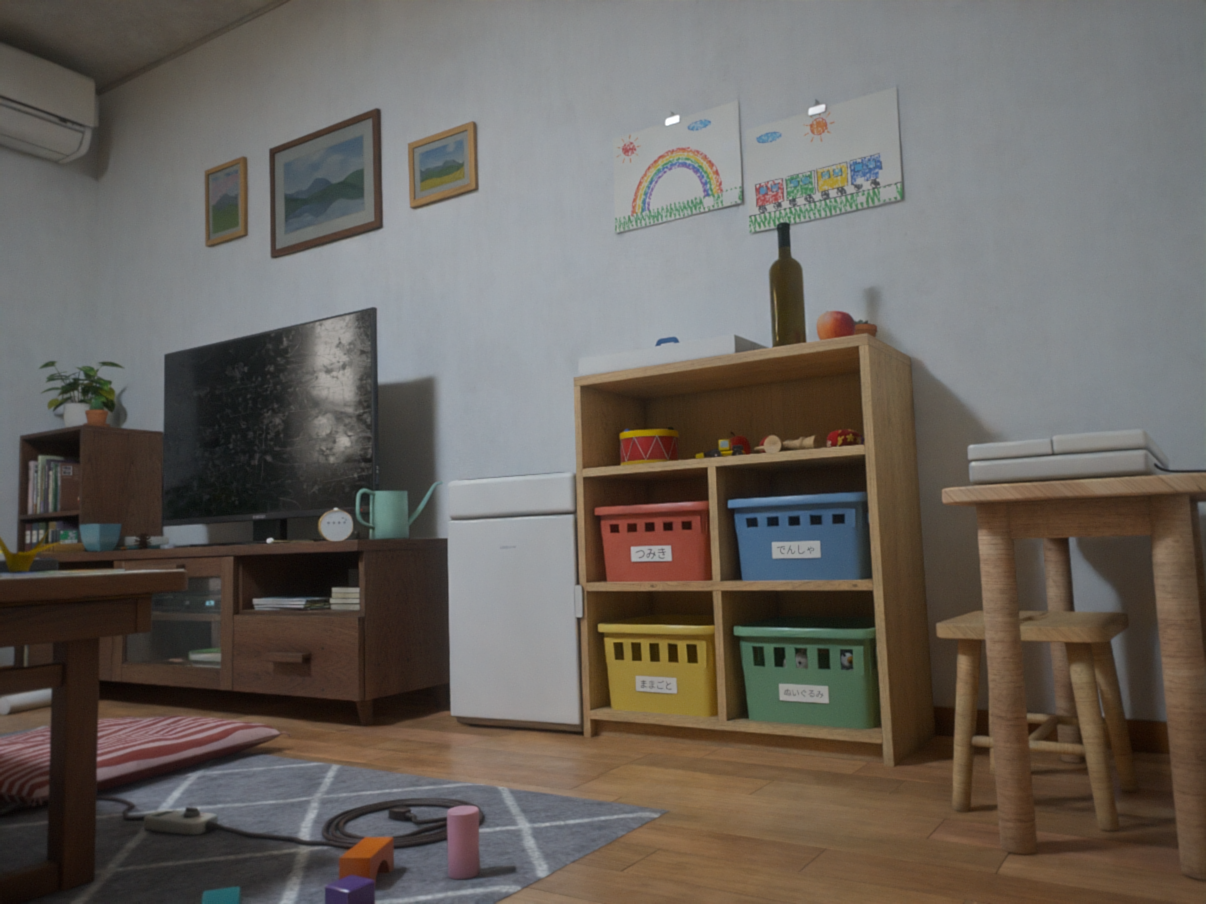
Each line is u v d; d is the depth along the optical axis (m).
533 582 2.230
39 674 1.254
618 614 2.278
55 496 3.495
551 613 2.201
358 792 1.705
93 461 3.395
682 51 2.498
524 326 2.728
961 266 2.080
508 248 2.777
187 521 3.090
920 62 2.157
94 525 3.045
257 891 1.224
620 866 1.282
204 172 3.604
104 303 3.921
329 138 3.209
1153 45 1.907
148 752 1.840
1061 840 1.333
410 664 2.463
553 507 2.217
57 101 3.646
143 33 3.610
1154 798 1.525
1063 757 1.776
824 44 2.284
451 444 2.851
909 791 1.607
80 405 3.600
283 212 3.320
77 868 1.267
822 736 1.853
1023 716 1.296
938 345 2.096
